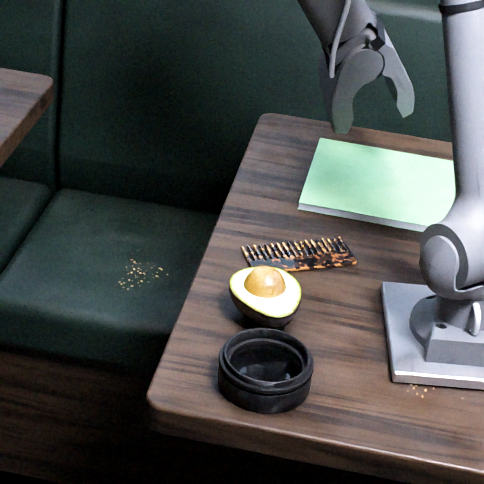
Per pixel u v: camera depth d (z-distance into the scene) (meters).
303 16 1.668
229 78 1.724
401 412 1.015
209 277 1.168
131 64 1.744
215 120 1.754
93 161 1.819
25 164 1.852
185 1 1.691
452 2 0.974
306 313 1.130
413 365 1.052
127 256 1.700
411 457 0.968
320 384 1.039
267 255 1.205
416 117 1.696
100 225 1.766
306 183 1.330
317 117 1.723
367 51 1.223
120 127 1.787
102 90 1.769
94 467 1.748
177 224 1.788
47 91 1.508
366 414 1.009
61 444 1.735
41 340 1.602
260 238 1.239
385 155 1.407
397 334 1.090
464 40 0.978
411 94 1.274
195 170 1.793
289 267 1.188
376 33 1.233
